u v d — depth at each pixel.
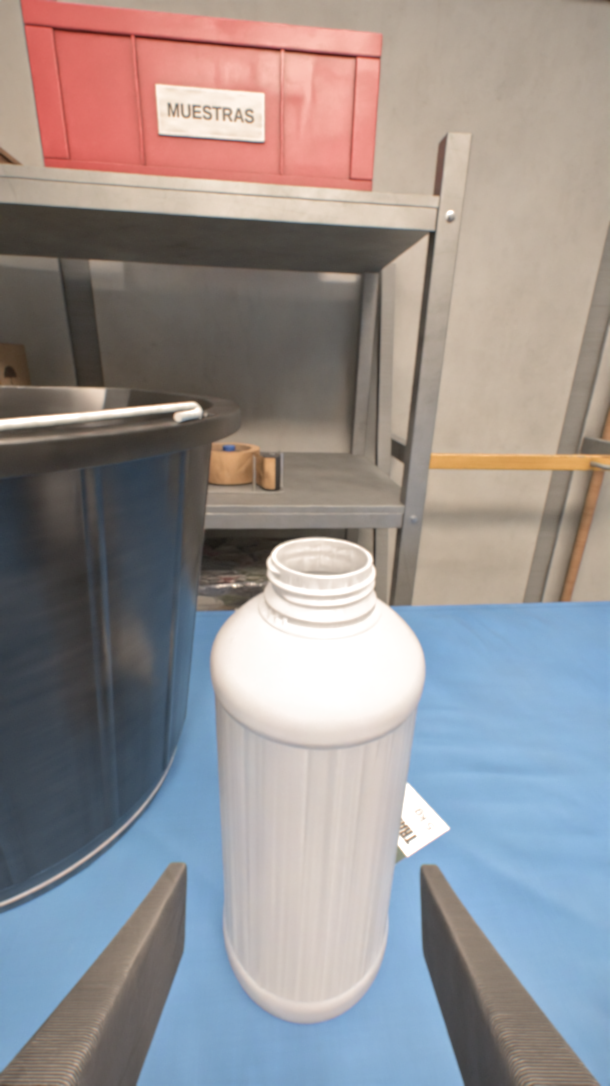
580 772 0.357
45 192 0.503
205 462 0.266
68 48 0.519
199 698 0.422
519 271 1.014
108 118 0.543
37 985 0.227
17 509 0.164
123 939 0.069
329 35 0.529
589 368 1.116
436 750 0.373
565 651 0.511
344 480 0.815
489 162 0.936
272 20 0.827
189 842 0.296
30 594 0.180
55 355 0.985
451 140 0.520
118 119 0.544
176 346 1.001
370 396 1.080
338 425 1.097
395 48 0.858
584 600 1.349
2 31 0.799
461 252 0.990
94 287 0.947
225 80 0.539
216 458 0.727
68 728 0.219
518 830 0.310
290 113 0.555
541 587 1.330
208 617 0.556
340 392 1.070
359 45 0.534
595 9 0.866
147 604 0.234
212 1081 0.199
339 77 0.546
